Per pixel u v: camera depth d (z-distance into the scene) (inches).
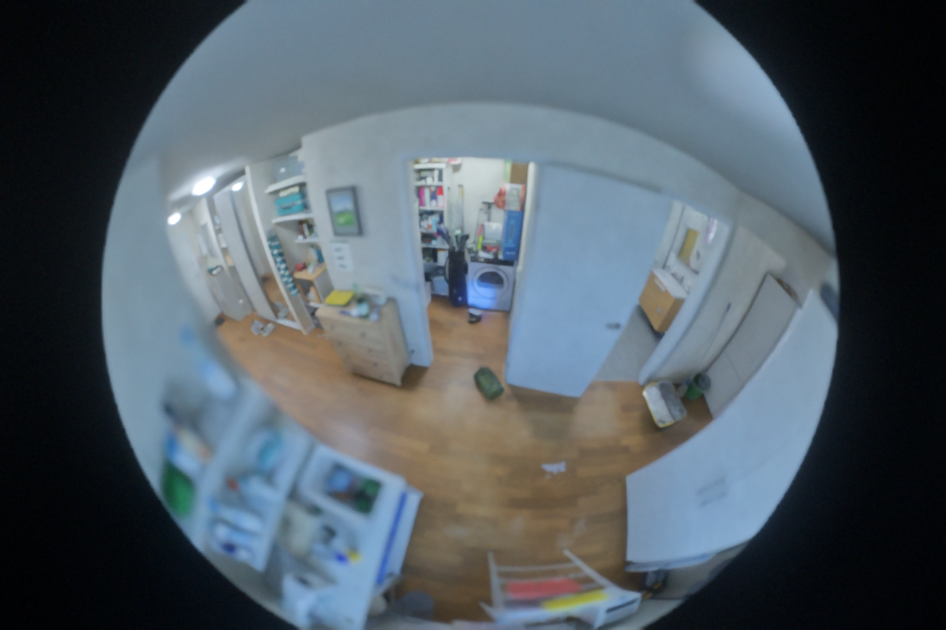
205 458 7.98
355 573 15.70
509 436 71.29
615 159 39.83
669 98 11.66
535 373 81.57
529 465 61.86
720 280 44.77
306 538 17.72
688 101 9.54
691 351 67.54
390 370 78.57
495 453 66.14
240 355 86.25
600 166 41.92
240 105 9.27
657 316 101.83
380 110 39.00
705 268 50.36
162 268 8.05
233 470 15.09
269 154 50.45
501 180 108.41
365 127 44.26
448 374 93.60
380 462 60.72
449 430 73.16
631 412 73.34
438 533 42.60
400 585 24.80
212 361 14.70
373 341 69.86
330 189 54.78
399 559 31.20
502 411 79.74
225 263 89.75
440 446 67.94
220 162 24.97
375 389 85.07
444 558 35.37
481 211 120.46
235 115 10.59
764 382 13.07
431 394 85.30
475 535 42.48
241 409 16.52
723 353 61.37
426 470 60.37
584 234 48.66
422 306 78.66
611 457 59.51
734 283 45.16
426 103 38.11
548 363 76.46
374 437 68.13
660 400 65.62
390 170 51.16
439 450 66.69
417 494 47.65
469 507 50.48
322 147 47.80
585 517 43.20
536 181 48.70
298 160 63.87
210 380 14.07
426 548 37.84
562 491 52.67
